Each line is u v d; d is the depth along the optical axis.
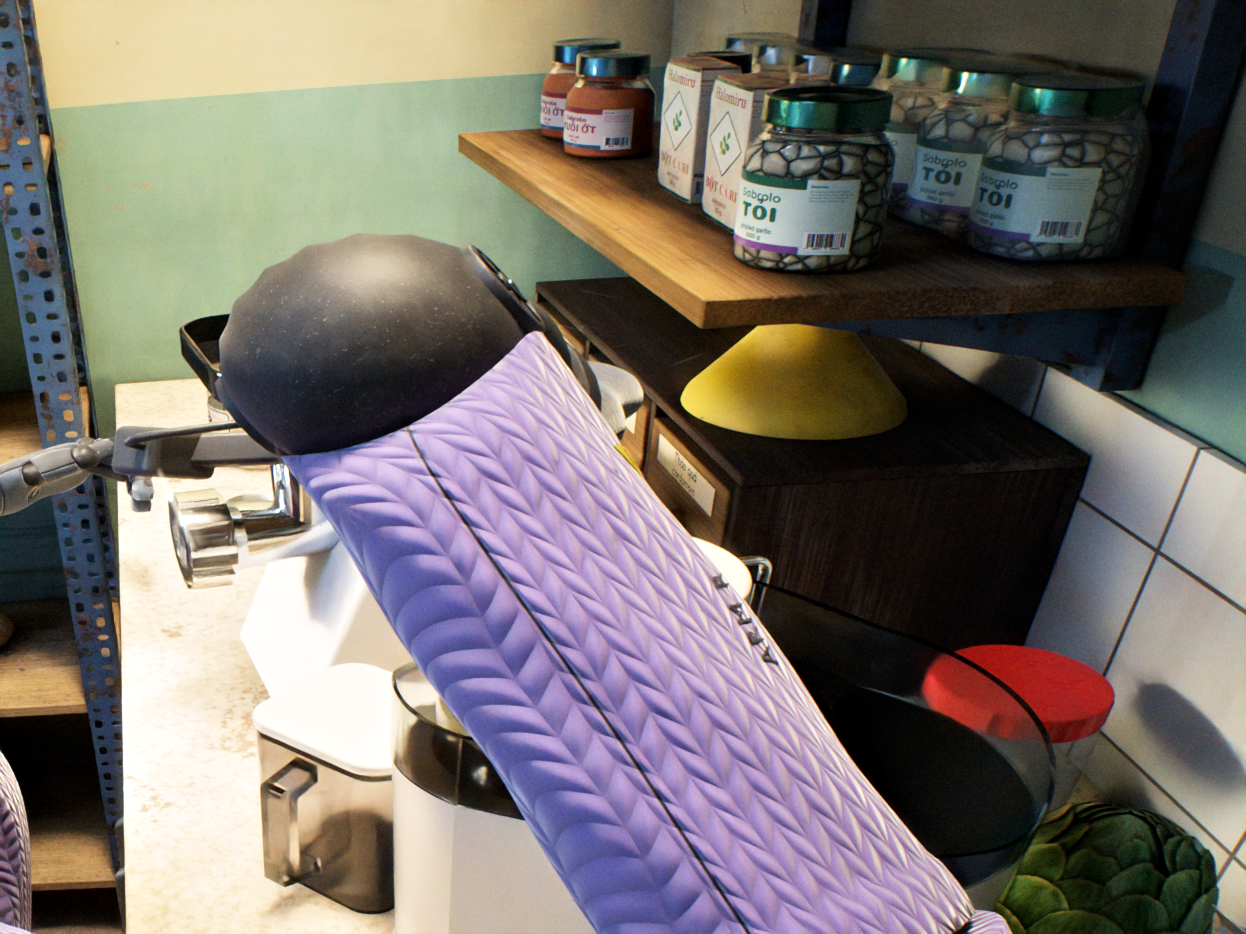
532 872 0.574
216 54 1.391
